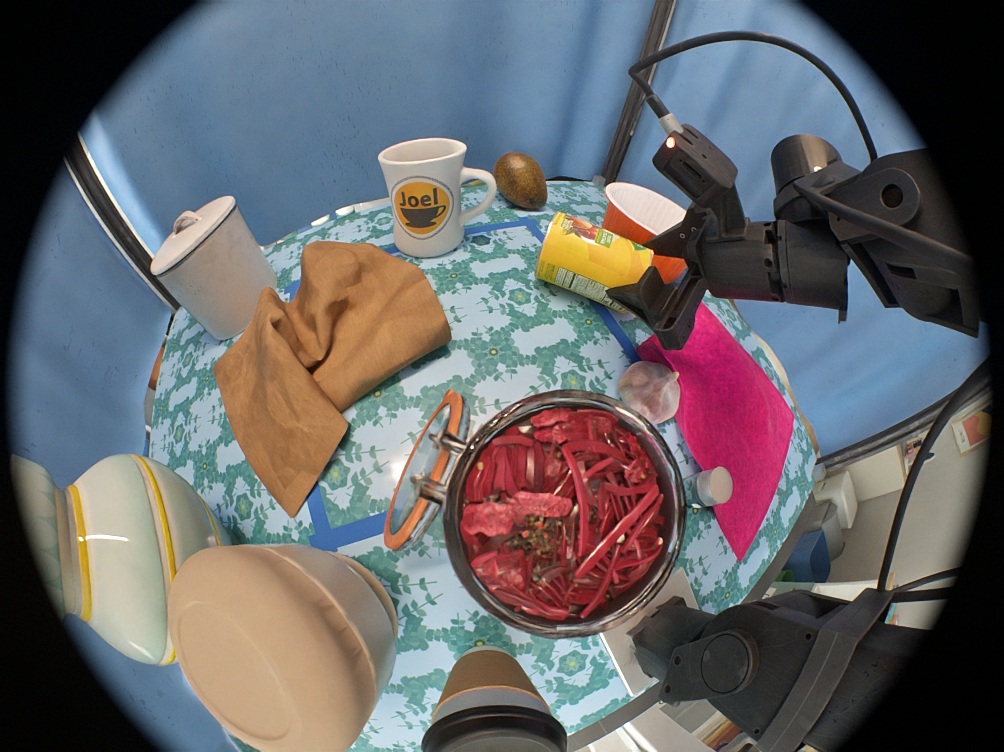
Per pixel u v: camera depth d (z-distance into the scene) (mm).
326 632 62
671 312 160
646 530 92
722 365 244
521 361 244
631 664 133
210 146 126
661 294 166
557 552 87
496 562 83
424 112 241
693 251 143
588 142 367
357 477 190
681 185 113
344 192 319
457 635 148
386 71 172
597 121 324
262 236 284
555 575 83
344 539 169
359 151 267
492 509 90
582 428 106
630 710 117
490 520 88
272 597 58
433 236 267
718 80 142
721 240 128
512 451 98
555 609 76
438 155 233
